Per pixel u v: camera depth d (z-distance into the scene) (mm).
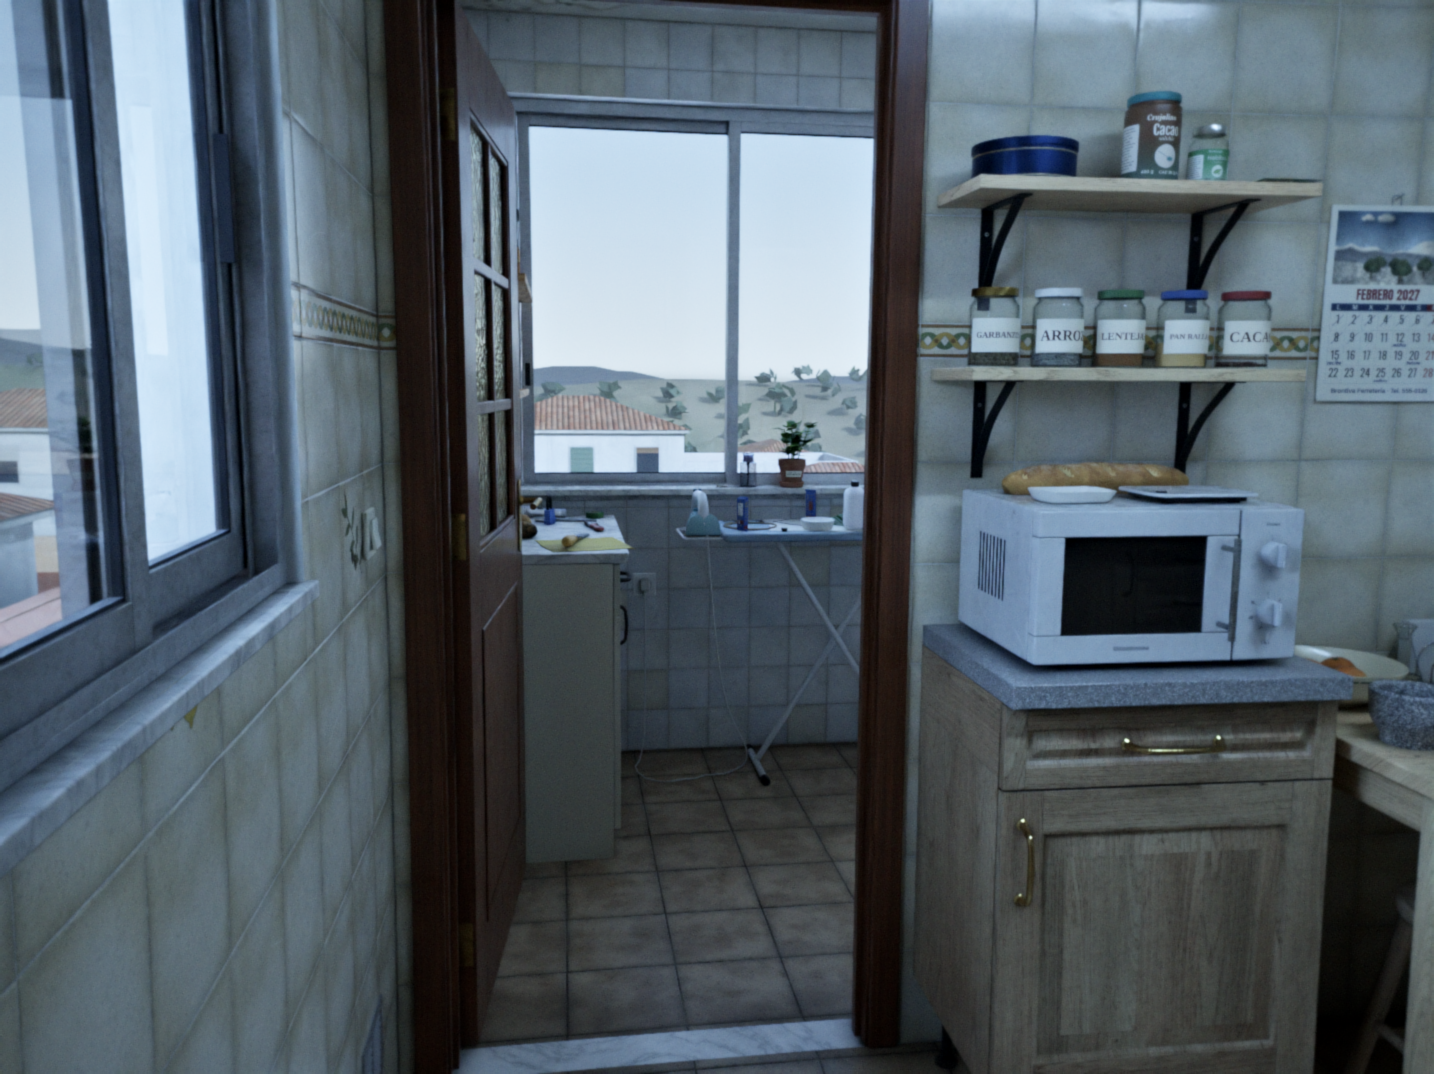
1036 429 2193
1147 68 2131
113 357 893
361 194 1847
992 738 1858
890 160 2082
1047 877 1862
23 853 647
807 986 2536
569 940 2732
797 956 2668
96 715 829
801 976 2578
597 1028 2368
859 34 3906
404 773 2101
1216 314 2217
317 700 1468
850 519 3731
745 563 4094
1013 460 2195
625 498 3984
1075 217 2149
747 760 4024
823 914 2874
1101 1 2101
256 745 1178
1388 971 2079
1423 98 2218
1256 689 1830
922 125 2070
